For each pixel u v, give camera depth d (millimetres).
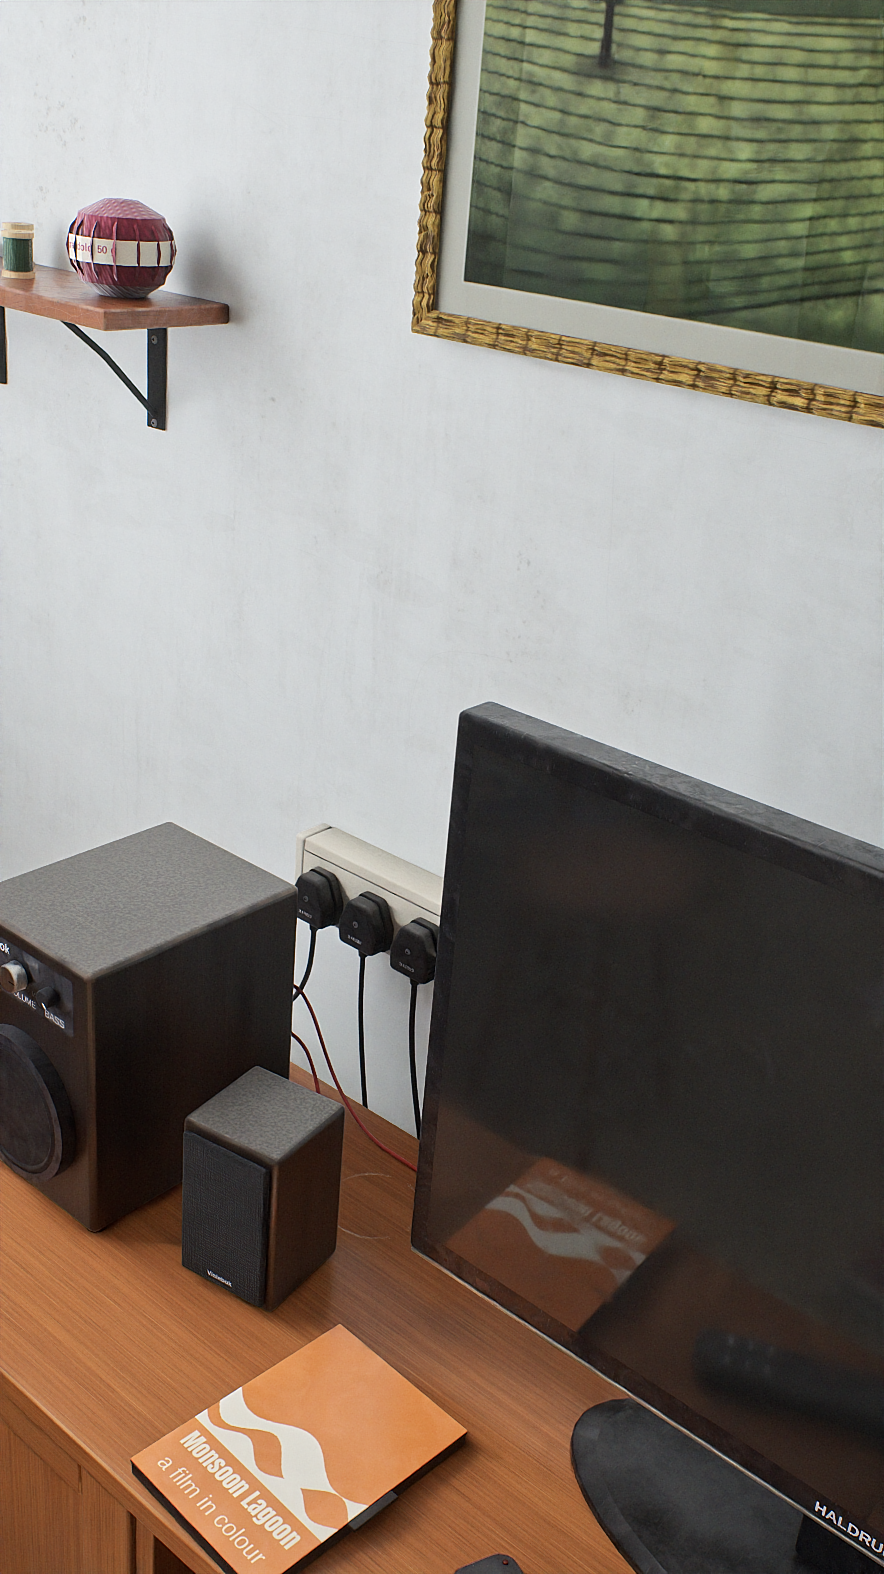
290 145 1258
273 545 1402
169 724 1578
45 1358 1103
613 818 895
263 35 1246
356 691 1381
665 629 1143
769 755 1113
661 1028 914
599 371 1120
